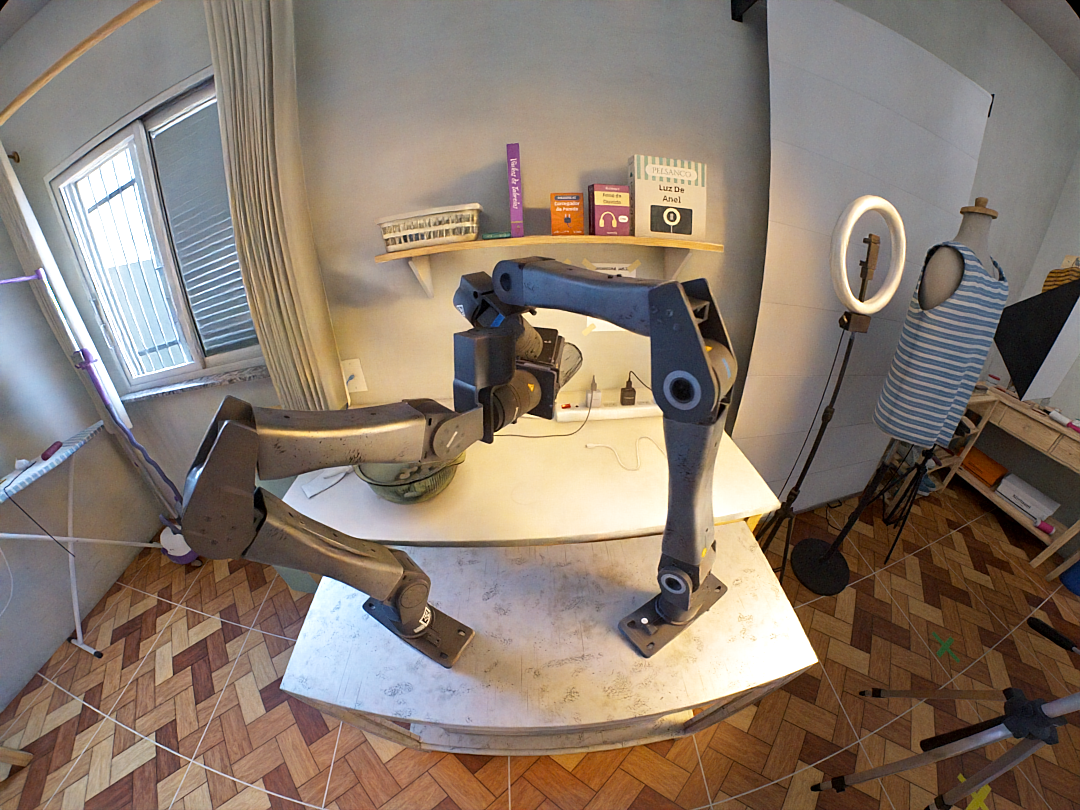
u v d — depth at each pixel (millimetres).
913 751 420
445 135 709
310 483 741
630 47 576
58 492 742
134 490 1210
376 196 780
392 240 768
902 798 339
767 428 1098
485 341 374
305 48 496
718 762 611
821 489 1317
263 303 743
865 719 562
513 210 689
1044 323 372
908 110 474
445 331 1009
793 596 1067
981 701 426
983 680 470
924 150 529
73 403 852
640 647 405
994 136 496
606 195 694
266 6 331
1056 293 330
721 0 464
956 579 829
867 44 398
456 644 422
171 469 1250
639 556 560
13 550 503
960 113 432
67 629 636
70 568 672
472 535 621
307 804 487
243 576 1205
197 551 175
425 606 411
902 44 370
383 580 349
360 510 674
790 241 757
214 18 310
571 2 501
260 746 596
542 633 447
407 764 660
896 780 382
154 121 503
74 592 660
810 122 561
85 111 382
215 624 948
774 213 720
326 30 478
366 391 1096
